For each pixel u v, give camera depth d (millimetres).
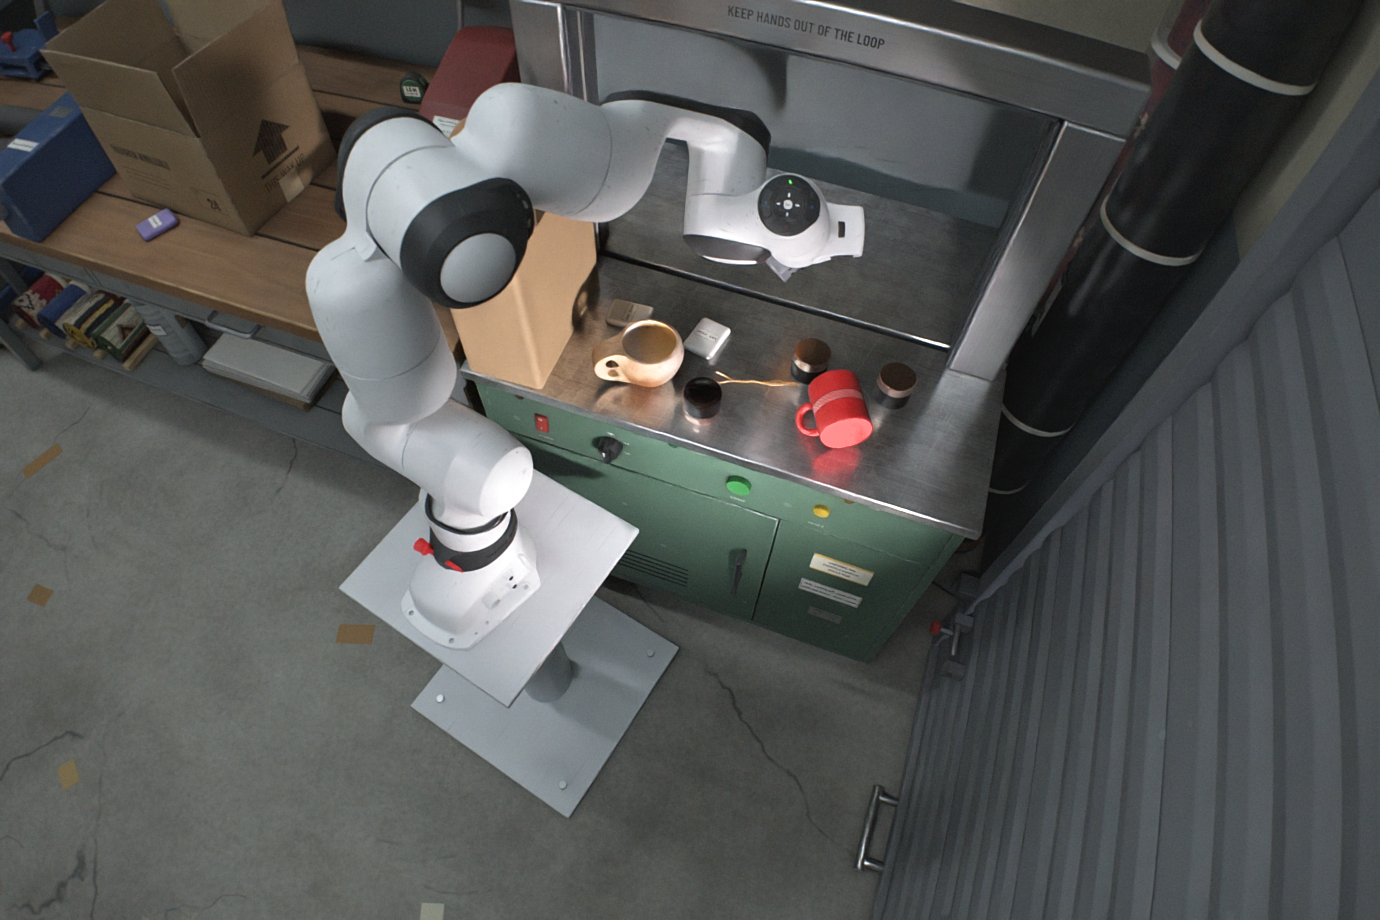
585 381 1210
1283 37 779
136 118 1196
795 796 1629
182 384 1952
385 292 644
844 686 1764
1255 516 721
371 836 1544
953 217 1464
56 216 1367
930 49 844
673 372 1167
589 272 1261
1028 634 1247
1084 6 1153
